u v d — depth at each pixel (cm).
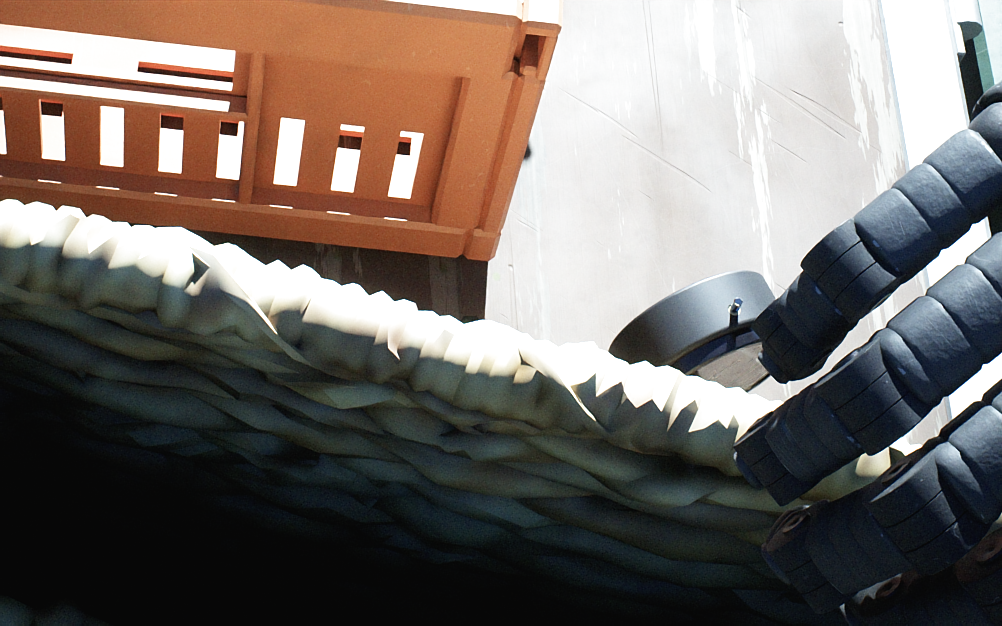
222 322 56.5
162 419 62.1
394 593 68.9
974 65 98.5
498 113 77.1
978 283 34.3
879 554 34.3
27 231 56.1
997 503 33.7
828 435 34.7
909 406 34.0
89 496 68.5
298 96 78.4
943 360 34.1
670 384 56.2
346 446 61.4
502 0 72.9
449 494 62.0
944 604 34.6
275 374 58.3
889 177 91.5
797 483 35.7
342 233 84.4
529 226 88.1
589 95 91.6
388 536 65.2
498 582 66.7
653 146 90.8
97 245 56.2
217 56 88.3
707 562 61.9
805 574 35.5
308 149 81.3
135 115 80.0
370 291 85.6
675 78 92.6
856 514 34.5
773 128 92.0
